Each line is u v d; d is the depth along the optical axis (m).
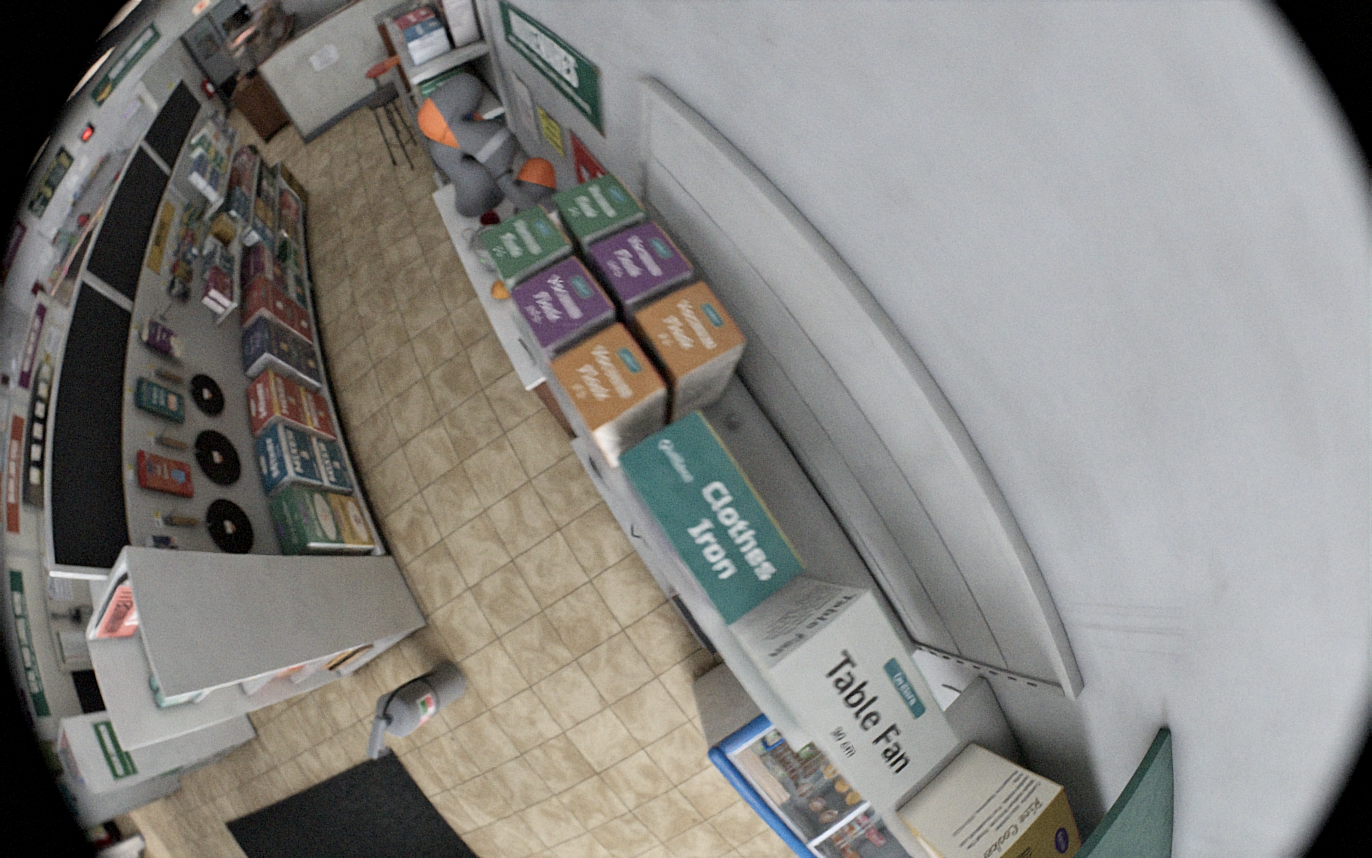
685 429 0.603
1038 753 0.582
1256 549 0.141
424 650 1.868
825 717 0.470
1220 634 0.183
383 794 1.588
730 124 0.500
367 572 1.634
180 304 0.915
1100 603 0.352
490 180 1.414
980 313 0.361
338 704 1.689
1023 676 0.519
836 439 0.737
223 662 0.596
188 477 0.805
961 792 0.537
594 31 0.575
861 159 0.371
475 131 0.900
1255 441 0.132
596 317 0.626
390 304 2.254
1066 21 0.114
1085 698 0.415
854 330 0.531
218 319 1.194
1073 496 0.349
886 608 0.877
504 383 2.233
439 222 2.418
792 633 0.542
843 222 0.456
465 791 1.701
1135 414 0.244
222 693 0.810
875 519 0.761
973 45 0.189
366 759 1.634
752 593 0.564
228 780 1.251
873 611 0.507
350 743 1.639
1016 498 0.435
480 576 2.002
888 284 0.456
